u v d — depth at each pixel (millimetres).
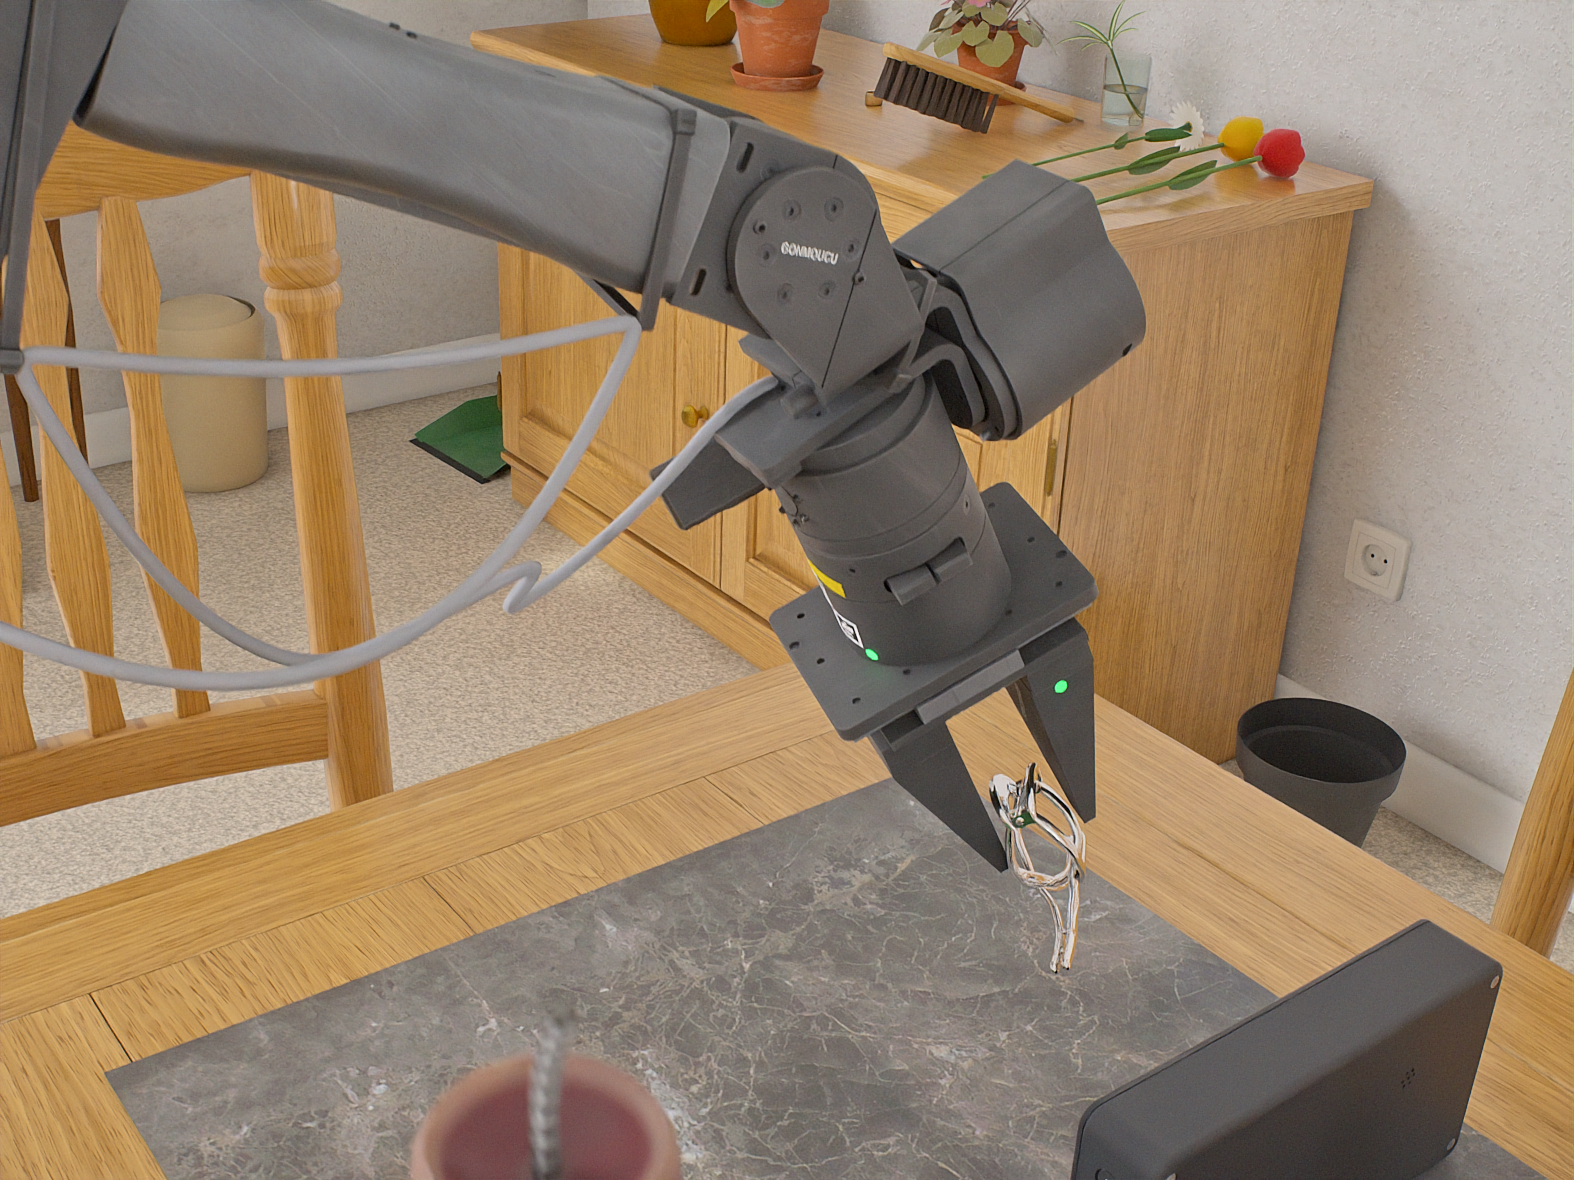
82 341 3072
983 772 934
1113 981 787
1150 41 2346
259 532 2941
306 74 461
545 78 508
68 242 2995
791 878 848
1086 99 2459
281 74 458
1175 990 782
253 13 449
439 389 3492
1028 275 600
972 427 645
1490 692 2165
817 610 689
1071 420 1980
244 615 2693
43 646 432
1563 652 2072
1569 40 1887
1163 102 2354
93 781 1158
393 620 2691
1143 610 2178
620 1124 101
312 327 1119
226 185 3116
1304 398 2209
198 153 459
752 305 543
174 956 787
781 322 550
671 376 2561
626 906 826
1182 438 2101
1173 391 2060
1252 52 2221
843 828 885
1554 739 1117
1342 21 2107
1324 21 2127
